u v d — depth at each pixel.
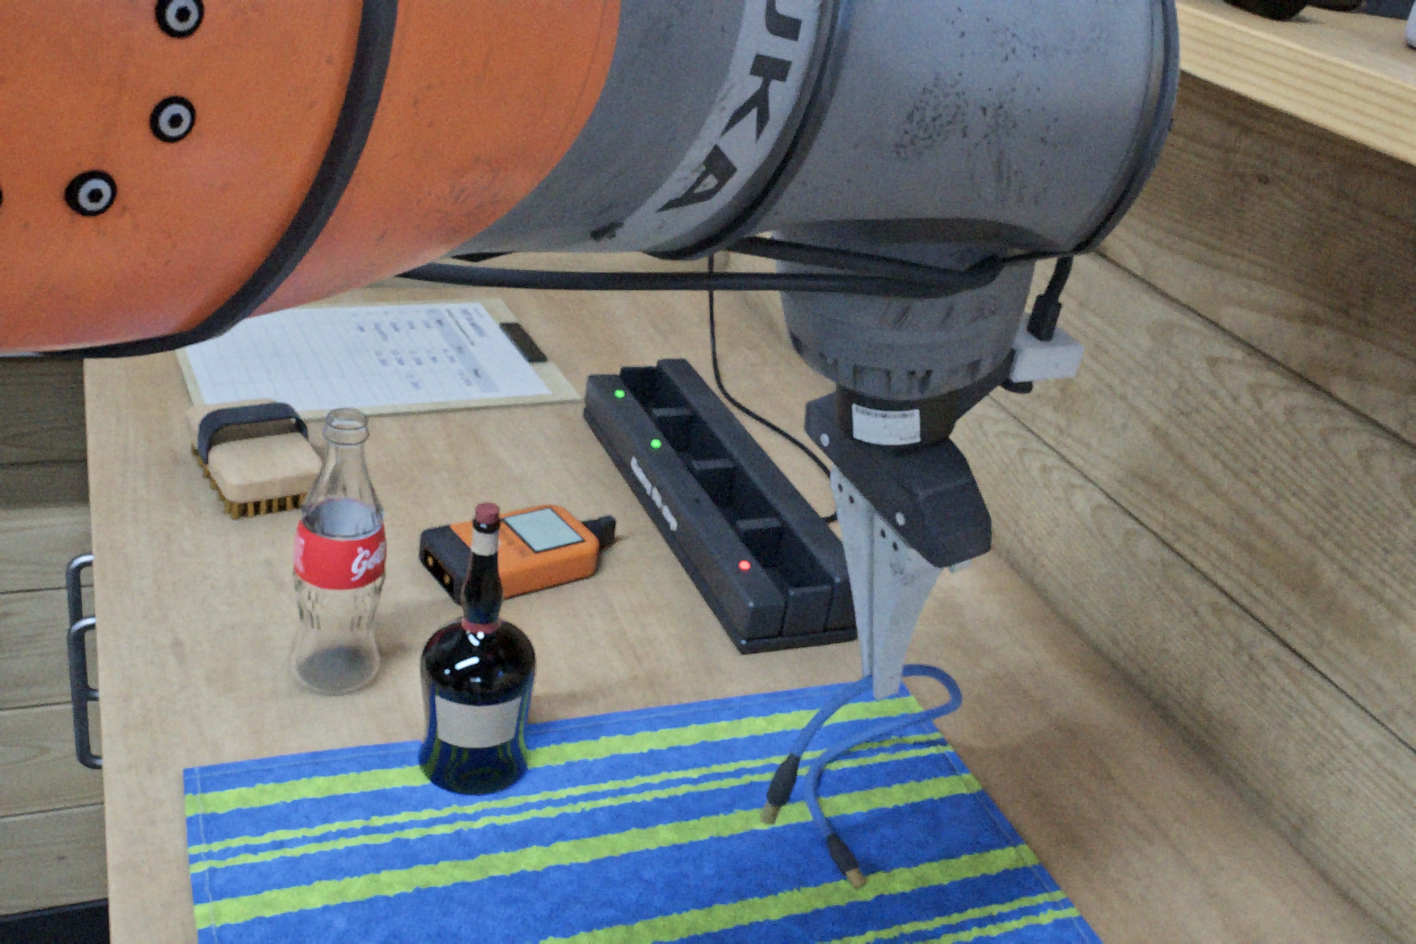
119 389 1.097
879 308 0.519
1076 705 0.920
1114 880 0.777
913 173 0.390
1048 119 0.405
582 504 1.051
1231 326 0.847
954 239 0.491
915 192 0.397
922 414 0.576
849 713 0.867
